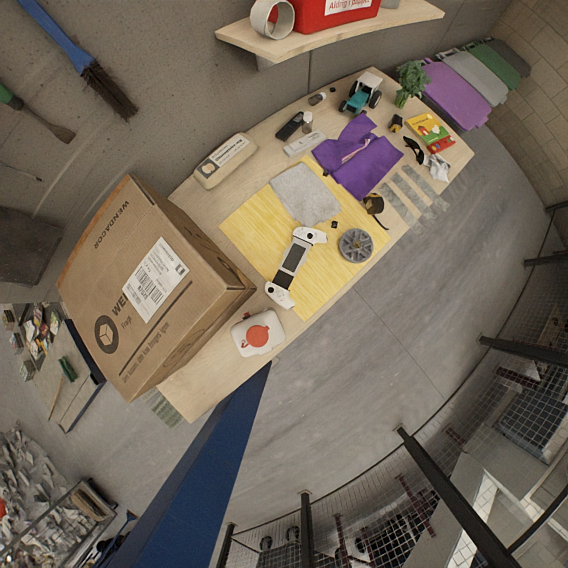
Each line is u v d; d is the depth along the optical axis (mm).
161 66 268
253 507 1404
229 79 420
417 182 657
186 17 201
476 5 441
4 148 141
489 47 678
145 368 339
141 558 117
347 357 1479
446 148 664
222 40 295
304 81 598
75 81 169
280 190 646
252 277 646
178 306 345
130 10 134
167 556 141
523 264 1493
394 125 611
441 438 1430
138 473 1418
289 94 625
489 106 645
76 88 179
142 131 380
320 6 198
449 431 1381
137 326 343
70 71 149
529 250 1508
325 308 641
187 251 349
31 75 108
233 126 608
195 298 345
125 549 135
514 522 572
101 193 418
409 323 1487
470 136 1569
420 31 550
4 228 194
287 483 1423
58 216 338
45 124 171
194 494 287
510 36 661
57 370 1355
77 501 1119
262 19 203
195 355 636
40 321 1395
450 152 666
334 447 1442
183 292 346
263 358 635
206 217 656
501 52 681
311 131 669
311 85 640
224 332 639
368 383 1468
